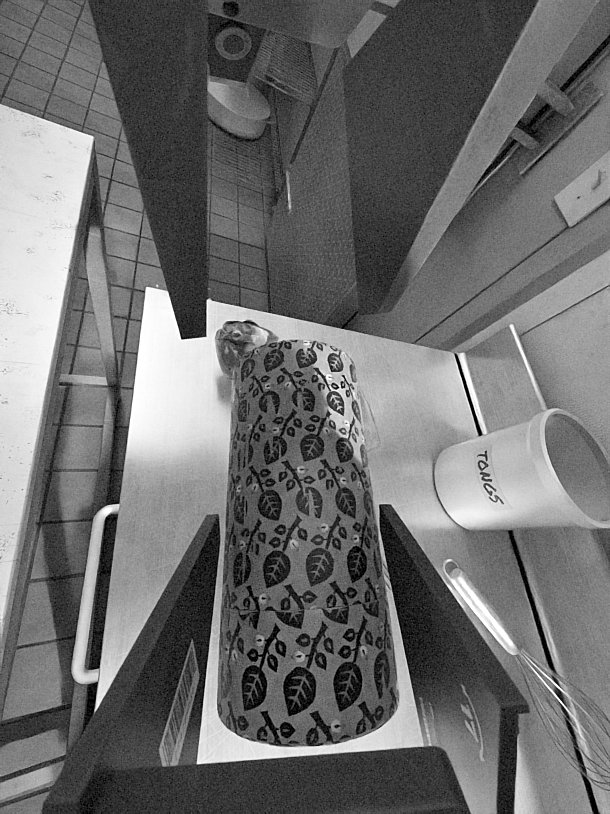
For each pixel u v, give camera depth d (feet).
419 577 0.274
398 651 1.215
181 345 1.312
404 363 1.860
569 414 1.339
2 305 1.048
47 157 1.326
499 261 2.081
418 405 1.776
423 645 0.273
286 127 6.423
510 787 0.173
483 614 1.337
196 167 0.177
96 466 3.501
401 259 0.311
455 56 0.229
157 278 4.702
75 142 1.414
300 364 0.444
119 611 0.920
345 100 0.329
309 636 0.312
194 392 1.260
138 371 1.199
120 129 5.506
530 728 1.325
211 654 0.972
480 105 0.222
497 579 1.548
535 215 1.902
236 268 5.417
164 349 1.275
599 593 1.401
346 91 0.325
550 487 1.138
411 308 2.774
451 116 0.241
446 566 1.452
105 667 0.864
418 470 1.597
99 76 5.765
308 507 0.364
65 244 1.218
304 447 0.394
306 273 4.115
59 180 1.310
